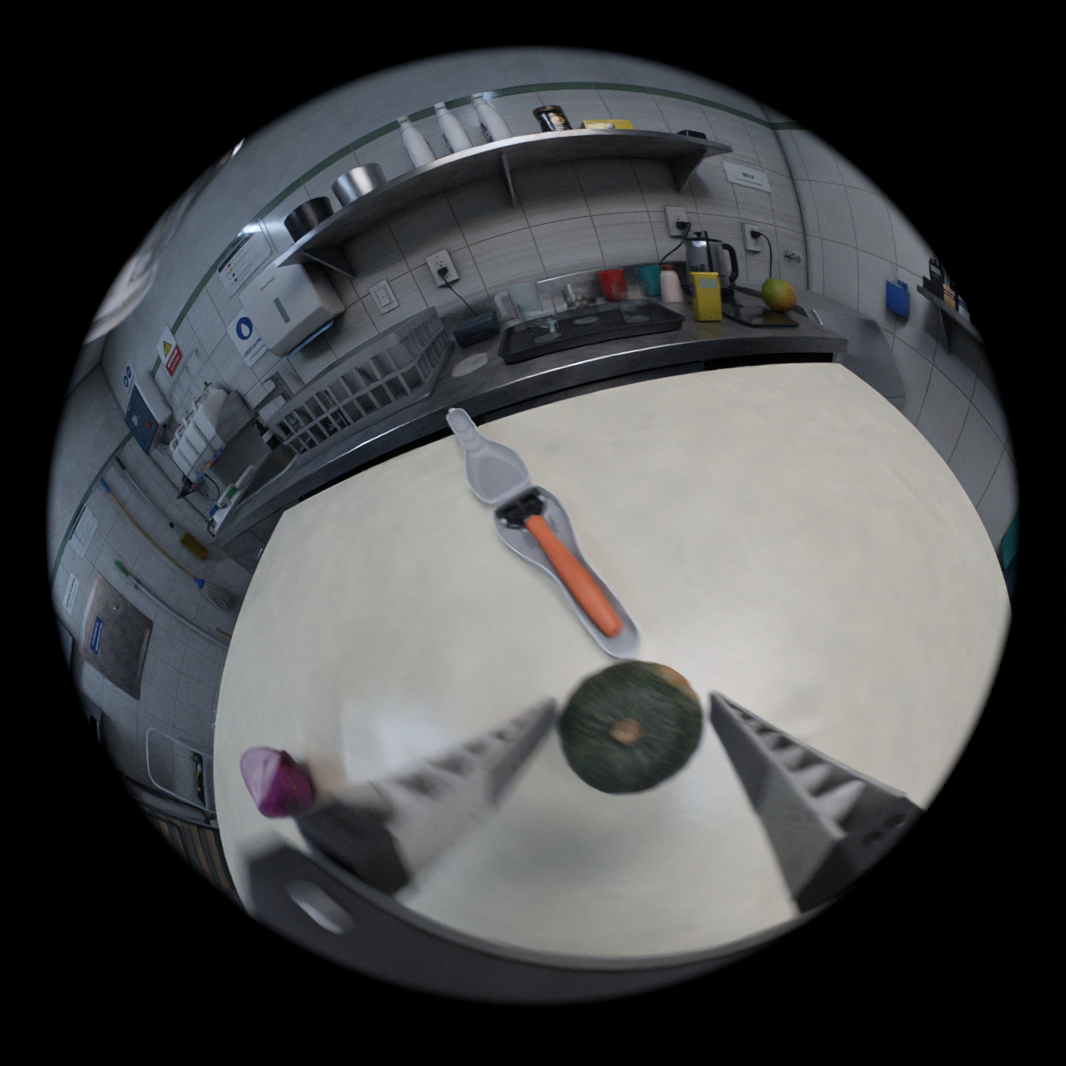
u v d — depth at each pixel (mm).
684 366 441
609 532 229
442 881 86
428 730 167
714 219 507
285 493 549
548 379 447
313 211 308
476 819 53
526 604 211
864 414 207
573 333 529
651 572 197
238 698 218
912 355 256
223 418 726
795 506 185
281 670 232
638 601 188
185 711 650
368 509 359
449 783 56
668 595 183
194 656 915
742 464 228
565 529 242
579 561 219
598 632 182
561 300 794
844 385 248
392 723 175
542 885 81
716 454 244
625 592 195
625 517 233
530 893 77
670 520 218
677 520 216
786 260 547
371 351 428
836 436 207
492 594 225
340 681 208
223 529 636
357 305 713
